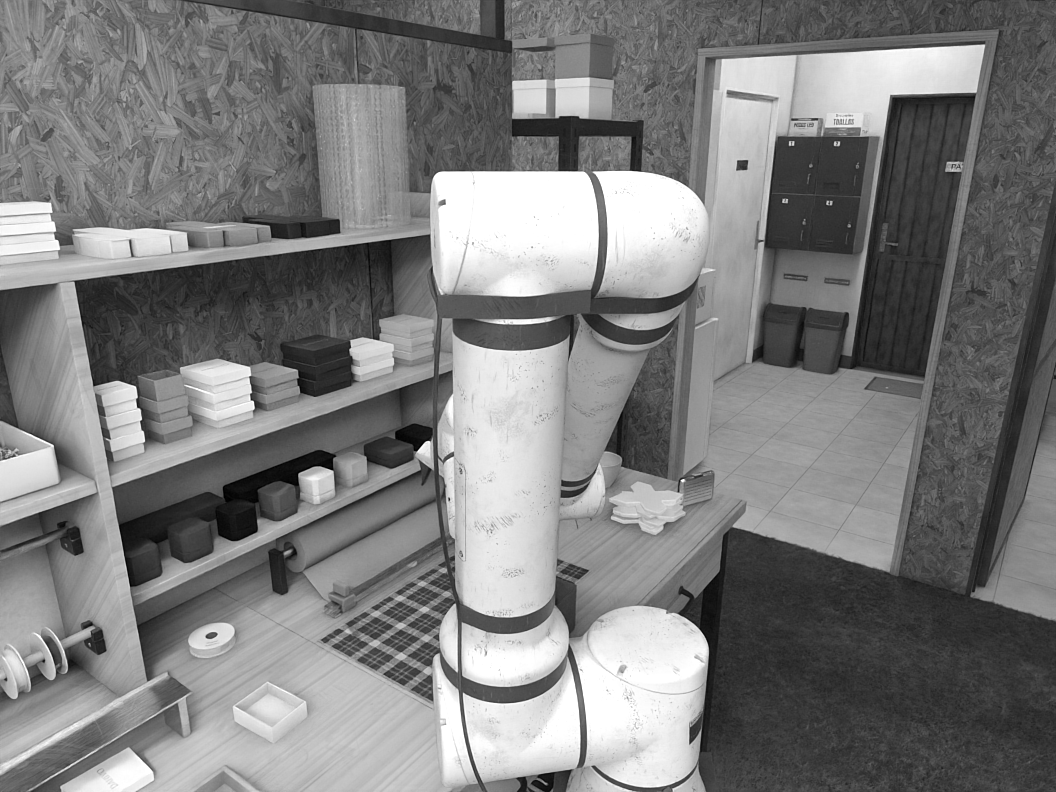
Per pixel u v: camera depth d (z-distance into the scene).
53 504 1.003
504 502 0.777
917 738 2.347
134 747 1.101
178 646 1.321
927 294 5.863
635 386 3.750
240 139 1.373
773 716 2.424
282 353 1.538
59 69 1.116
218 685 1.228
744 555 3.371
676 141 3.314
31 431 1.131
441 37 1.728
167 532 1.245
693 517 1.793
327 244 1.290
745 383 5.826
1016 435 2.938
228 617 1.403
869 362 6.237
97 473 1.039
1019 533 3.597
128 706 1.076
